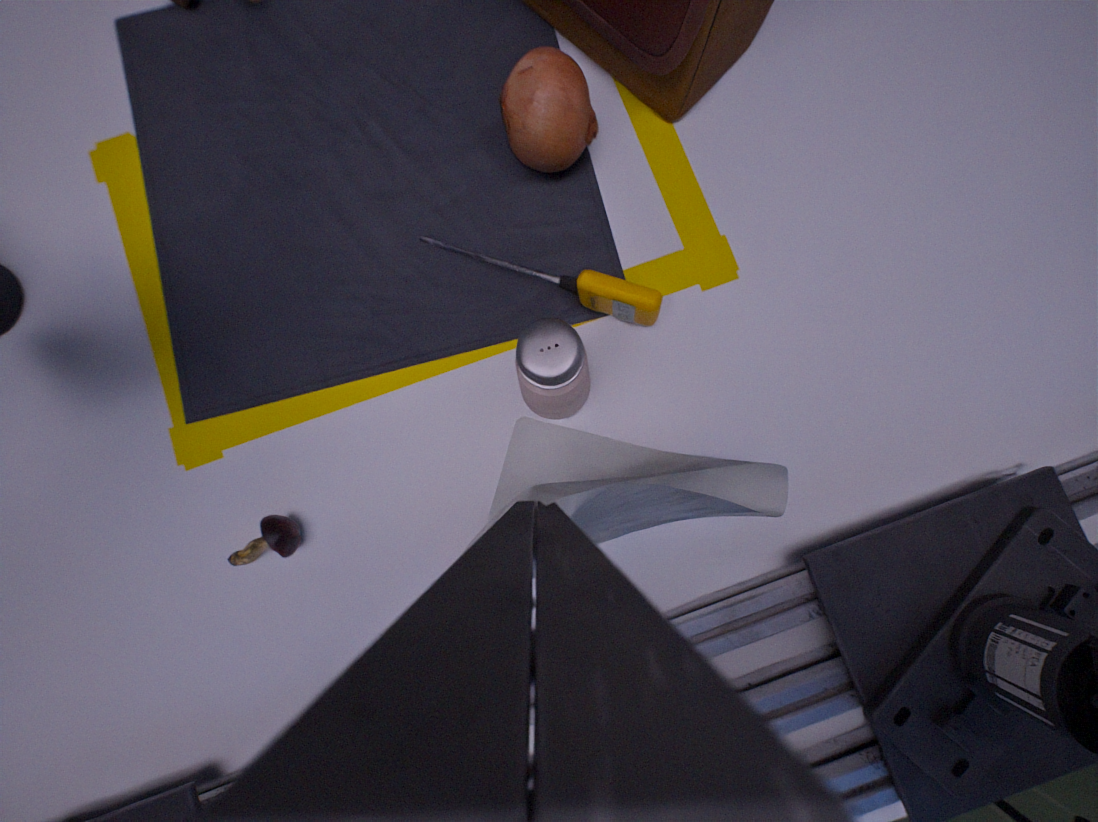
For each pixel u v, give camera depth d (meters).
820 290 0.336
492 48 0.359
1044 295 0.332
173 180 0.354
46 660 0.321
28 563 0.328
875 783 0.279
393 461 0.330
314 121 0.356
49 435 0.337
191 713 0.315
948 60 0.352
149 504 0.330
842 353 0.331
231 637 0.320
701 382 0.331
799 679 0.283
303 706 0.314
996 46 0.352
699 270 0.339
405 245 0.345
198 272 0.346
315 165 0.353
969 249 0.337
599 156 0.350
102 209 0.353
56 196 0.355
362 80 0.359
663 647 0.051
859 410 0.327
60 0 0.372
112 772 0.312
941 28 0.354
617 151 0.350
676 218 0.343
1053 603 0.266
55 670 0.320
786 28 0.357
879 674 0.275
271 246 0.347
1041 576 0.269
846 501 0.320
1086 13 0.353
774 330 0.334
